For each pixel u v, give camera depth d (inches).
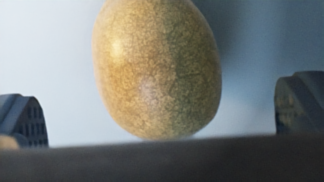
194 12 6.11
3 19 7.70
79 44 7.70
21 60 7.79
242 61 7.59
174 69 5.77
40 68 7.80
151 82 5.79
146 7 5.93
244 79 7.63
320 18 7.41
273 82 7.61
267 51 7.54
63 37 7.69
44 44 7.73
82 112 7.88
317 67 7.54
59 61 7.76
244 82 7.64
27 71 7.82
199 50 5.92
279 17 7.45
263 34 7.50
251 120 7.73
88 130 7.92
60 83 7.82
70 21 7.65
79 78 7.79
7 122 4.32
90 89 7.81
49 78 7.82
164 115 5.86
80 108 7.87
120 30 5.94
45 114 7.92
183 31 5.87
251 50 7.55
